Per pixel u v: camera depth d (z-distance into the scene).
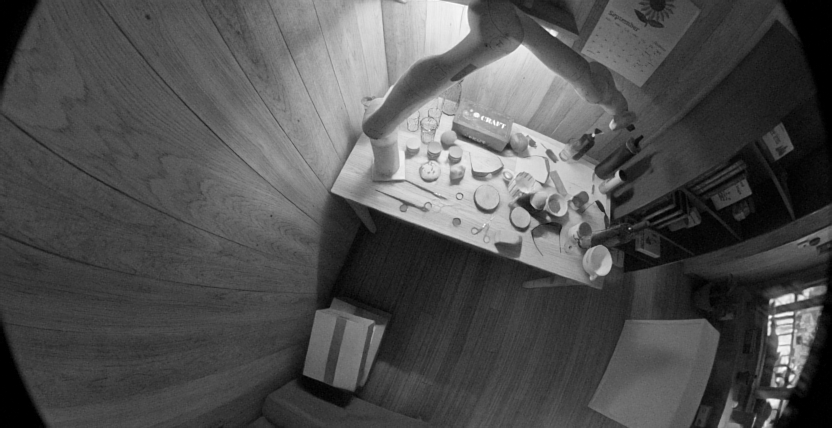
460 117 0.948
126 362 0.201
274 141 0.565
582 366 1.262
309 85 0.606
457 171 0.898
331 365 0.937
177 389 0.334
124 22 0.110
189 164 0.337
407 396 1.261
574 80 0.401
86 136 0.123
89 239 0.152
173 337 0.343
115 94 0.150
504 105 1.009
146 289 0.274
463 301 1.472
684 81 0.423
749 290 0.796
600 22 0.469
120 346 0.195
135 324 0.241
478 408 1.216
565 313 1.412
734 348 0.645
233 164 0.454
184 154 0.319
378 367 1.330
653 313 1.333
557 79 0.758
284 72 0.492
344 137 0.944
